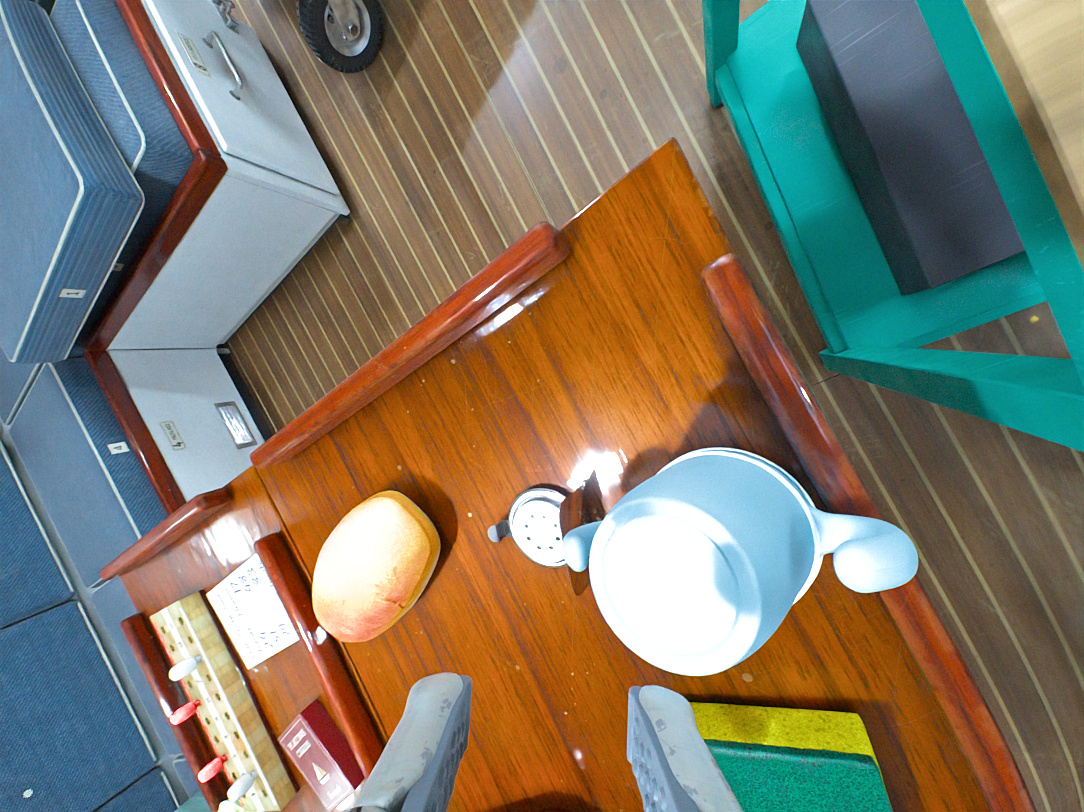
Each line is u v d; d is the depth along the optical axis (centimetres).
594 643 28.4
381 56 108.1
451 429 30.0
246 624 46.1
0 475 134.9
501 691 32.9
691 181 20.8
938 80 50.6
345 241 124.9
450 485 31.1
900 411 78.0
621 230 22.6
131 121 82.3
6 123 82.2
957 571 79.3
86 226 82.4
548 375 26.0
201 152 86.8
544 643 30.2
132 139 82.8
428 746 7.5
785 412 18.4
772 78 64.8
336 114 117.2
